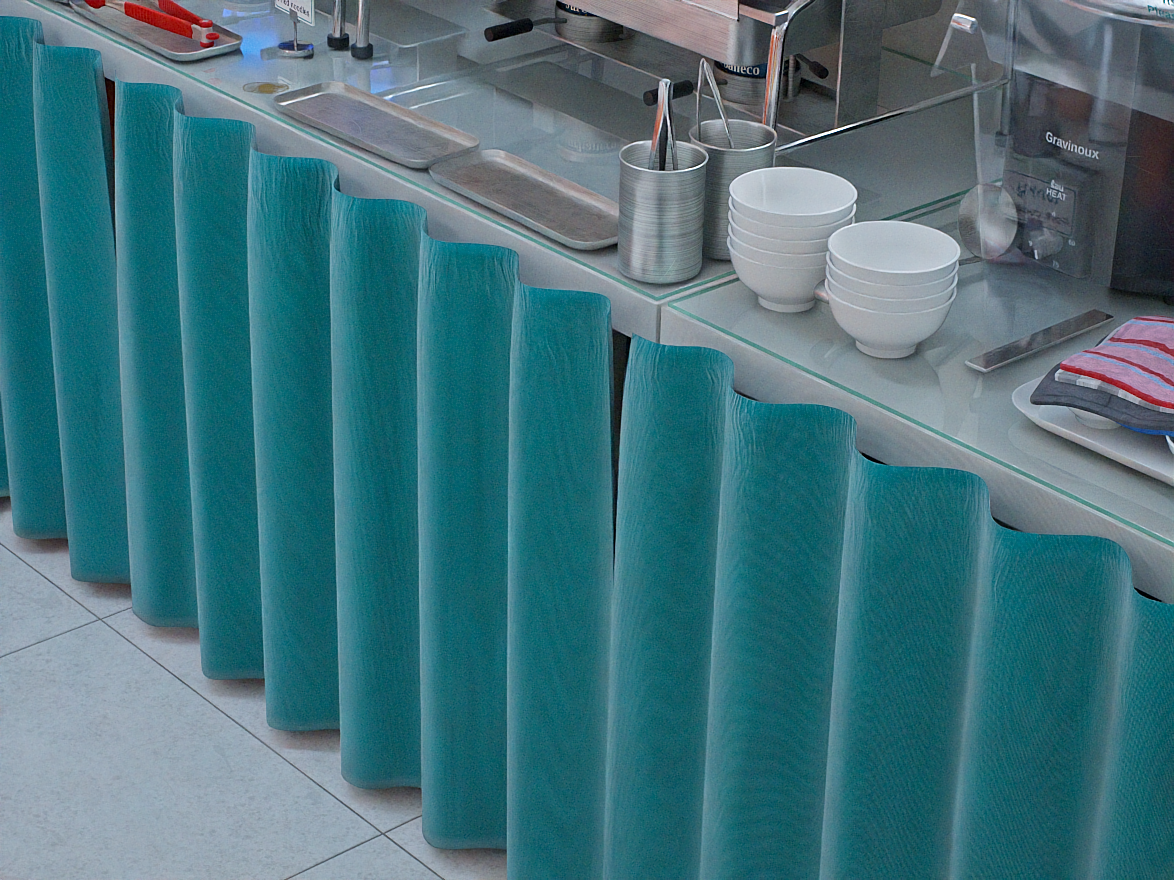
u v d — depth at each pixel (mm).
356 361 2714
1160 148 2330
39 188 3132
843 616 2223
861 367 2289
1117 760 2022
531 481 2535
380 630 2865
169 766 3038
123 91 2935
